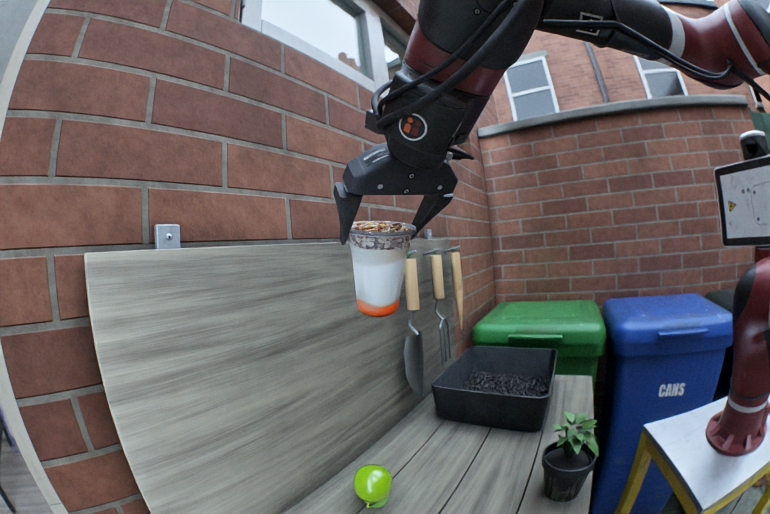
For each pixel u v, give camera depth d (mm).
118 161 288
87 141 257
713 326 552
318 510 392
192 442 301
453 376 762
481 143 1535
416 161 285
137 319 276
